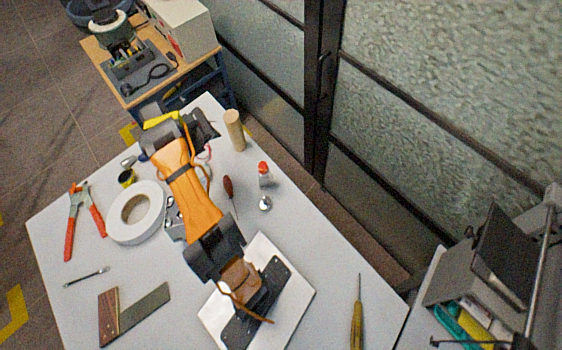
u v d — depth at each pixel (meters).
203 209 0.536
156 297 0.768
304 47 0.987
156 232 0.882
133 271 0.814
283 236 0.891
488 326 0.589
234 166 1.035
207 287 0.797
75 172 1.623
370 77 0.814
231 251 0.554
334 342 0.733
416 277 1.003
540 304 0.500
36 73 2.095
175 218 0.768
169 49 1.330
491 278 0.551
